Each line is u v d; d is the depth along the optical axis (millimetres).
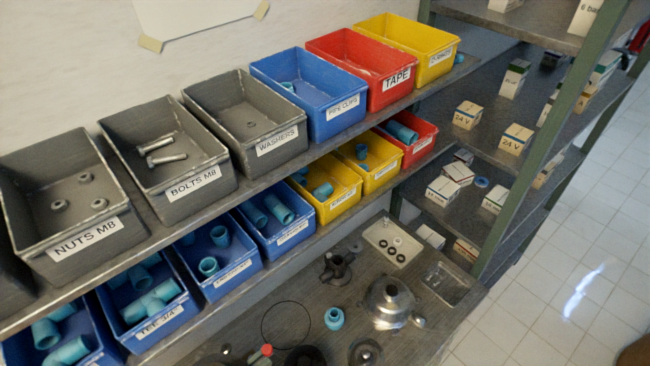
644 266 2134
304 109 577
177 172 556
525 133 960
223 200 516
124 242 445
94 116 547
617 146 2930
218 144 497
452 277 1222
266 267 697
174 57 581
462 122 1064
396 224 1394
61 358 550
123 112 555
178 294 657
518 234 1688
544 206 1795
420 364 1028
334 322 1060
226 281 634
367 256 1292
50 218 494
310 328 1109
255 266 670
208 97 640
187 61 598
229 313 1106
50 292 417
